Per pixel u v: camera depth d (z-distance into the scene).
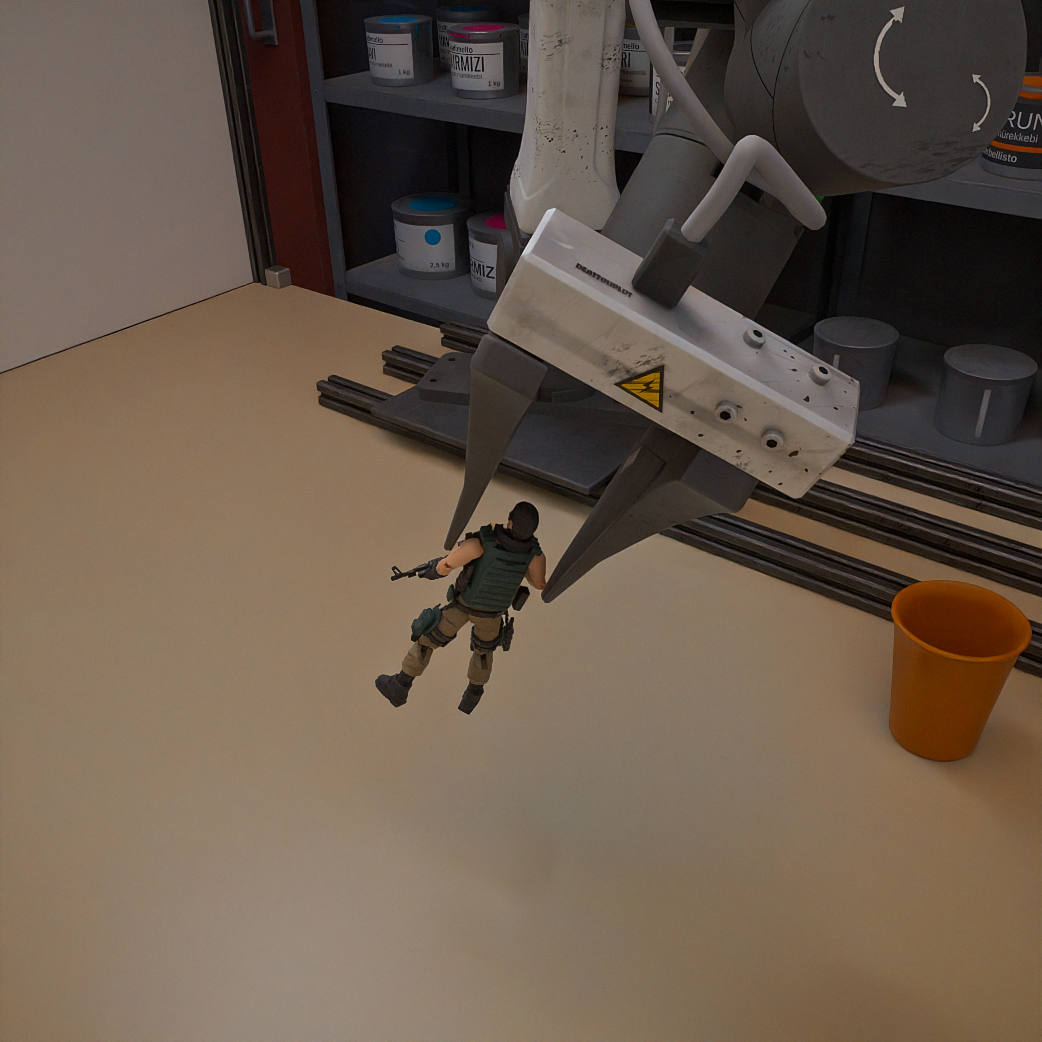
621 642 0.582
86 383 0.886
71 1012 0.401
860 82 0.246
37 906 0.442
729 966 0.412
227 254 1.054
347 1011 0.399
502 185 2.349
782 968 0.411
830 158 0.252
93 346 0.954
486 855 0.460
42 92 0.861
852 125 0.248
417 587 0.629
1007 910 0.431
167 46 0.934
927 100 0.249
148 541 0.678
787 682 0.551
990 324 1.789
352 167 2.637
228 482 0.740
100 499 0.724
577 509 0.700
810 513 0.682
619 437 0.729
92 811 0.486
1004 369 1.500
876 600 0.596
